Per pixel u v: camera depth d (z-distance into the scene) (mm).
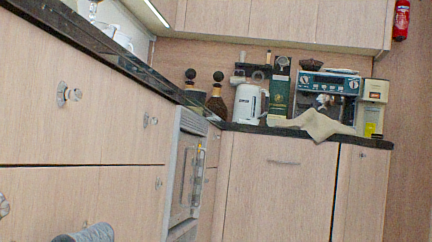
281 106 3533
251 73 3716
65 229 931
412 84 3675
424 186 3632
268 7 3407
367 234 3172
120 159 1204
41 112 793
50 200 857
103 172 1098
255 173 3032
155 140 1511
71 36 833
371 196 3184
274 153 3029
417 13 3698
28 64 739
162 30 3587
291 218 3002
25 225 780
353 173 3047
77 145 945
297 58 3699
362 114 3515
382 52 3418
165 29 3548
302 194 3004
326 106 3443
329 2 3377
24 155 755
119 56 1073
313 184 3002
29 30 732
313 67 3376
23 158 753
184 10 3451
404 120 3666
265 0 3411
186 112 1850
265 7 3408
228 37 3579
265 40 3547
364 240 3153
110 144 1124
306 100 3456
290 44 3583
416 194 3633
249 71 3718
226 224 3030
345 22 3362
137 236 1425
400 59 3690
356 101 3423
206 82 3742
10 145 714
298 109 3457
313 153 3011
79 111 938
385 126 3674
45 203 840
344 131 3033
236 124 3041
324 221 2986
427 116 3655
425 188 3630
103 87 1045
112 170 1155
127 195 1290
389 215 3640
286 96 3537
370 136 3309
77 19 845
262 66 3637
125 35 1644
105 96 1062
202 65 3750
